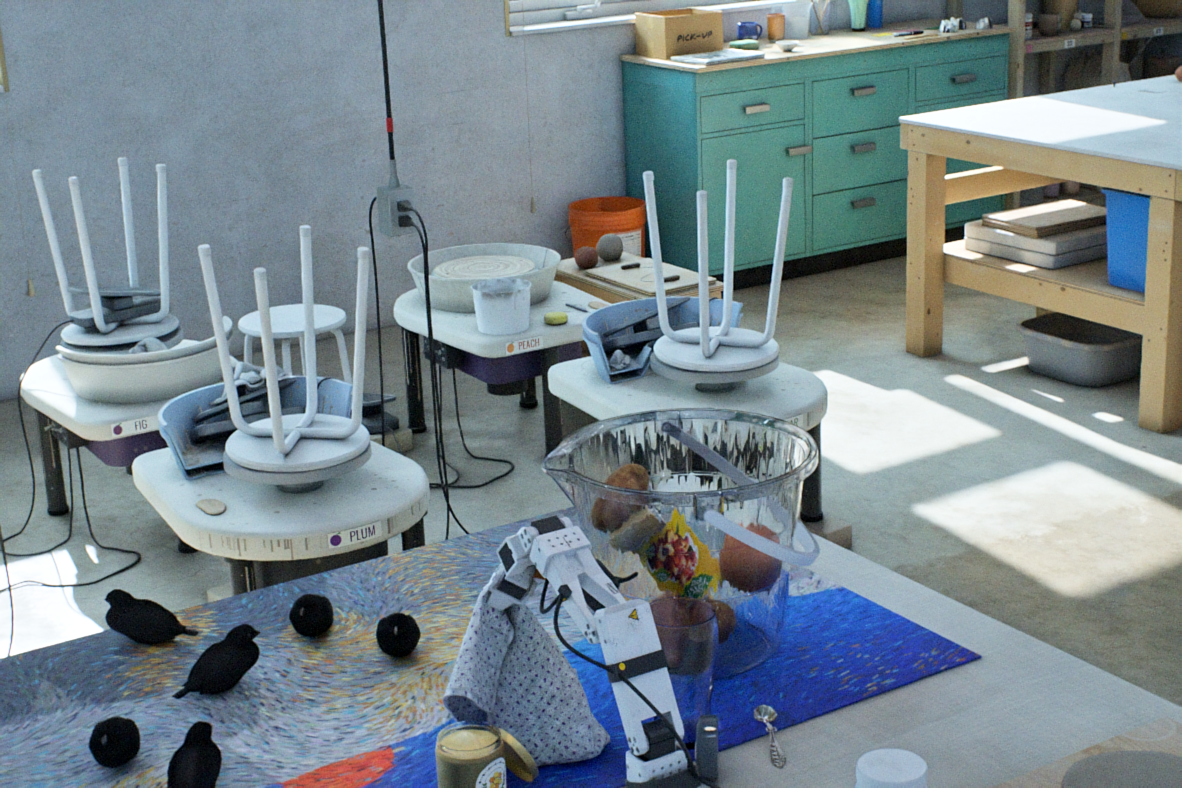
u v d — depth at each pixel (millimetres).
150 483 4074
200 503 3903
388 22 6565
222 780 1997
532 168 7029
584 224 6922
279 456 3859
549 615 2376
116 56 6069
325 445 3916
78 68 6011
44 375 4902
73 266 6156
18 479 5370
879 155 7292
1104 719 2056
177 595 4506
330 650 2301
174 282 6361
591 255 5697
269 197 6477
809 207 7161
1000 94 7568
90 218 6149
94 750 1999
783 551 2097
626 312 4855
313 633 2303
